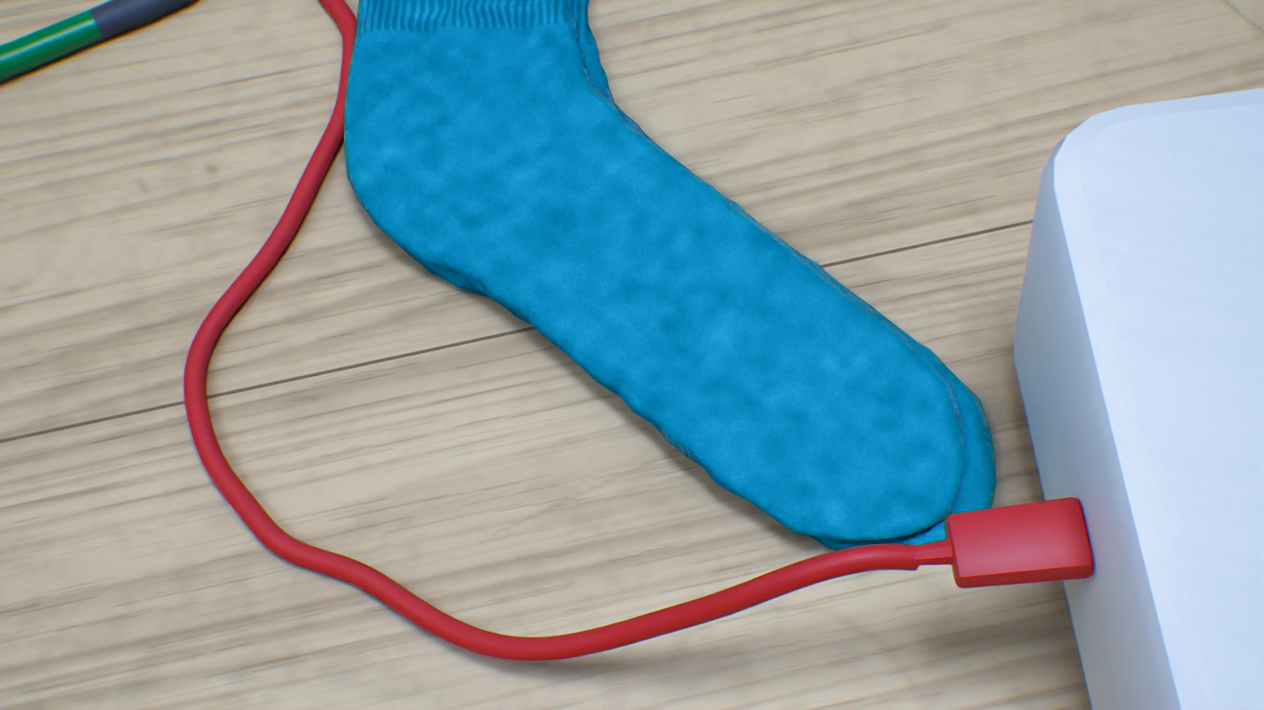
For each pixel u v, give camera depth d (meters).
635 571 0.550
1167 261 0.465
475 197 0.595
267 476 0.572
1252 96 0.486
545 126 0.605
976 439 0.553
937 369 0.564
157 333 0.597
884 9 0.633
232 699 0.541
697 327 0.569
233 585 0.557
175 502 0.571
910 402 0.552
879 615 0.538
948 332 0.577
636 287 0.576
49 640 0.554
